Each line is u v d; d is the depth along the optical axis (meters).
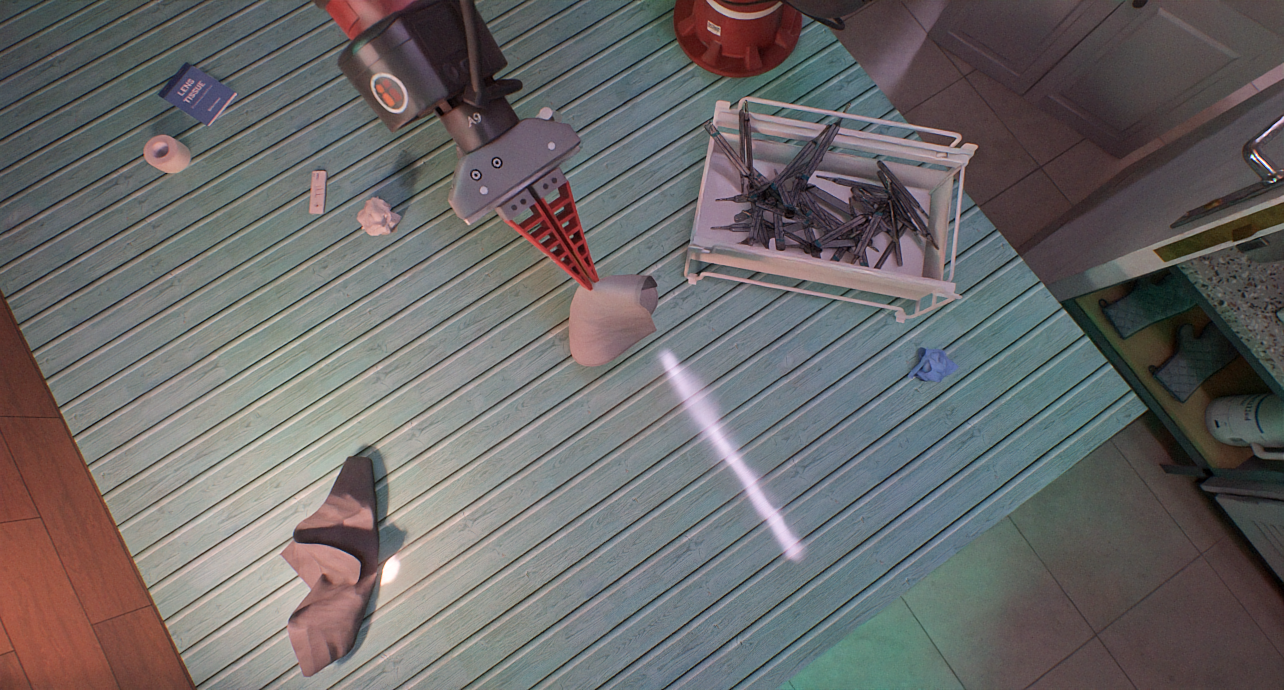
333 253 0.801
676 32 0.854
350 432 0.755
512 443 0.752
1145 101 1.560
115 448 0.751
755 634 0.709
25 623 0.582
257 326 0.781
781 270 0.731
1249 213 0.645
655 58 0.857
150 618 0.700
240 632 0.710
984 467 0.747
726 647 0.707
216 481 0.744
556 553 0.727
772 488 0.742
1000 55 1.721
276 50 0.859
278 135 0.834
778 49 0.848
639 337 0.608
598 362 0.608
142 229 0.807
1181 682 1.486
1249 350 1.180
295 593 0.718
